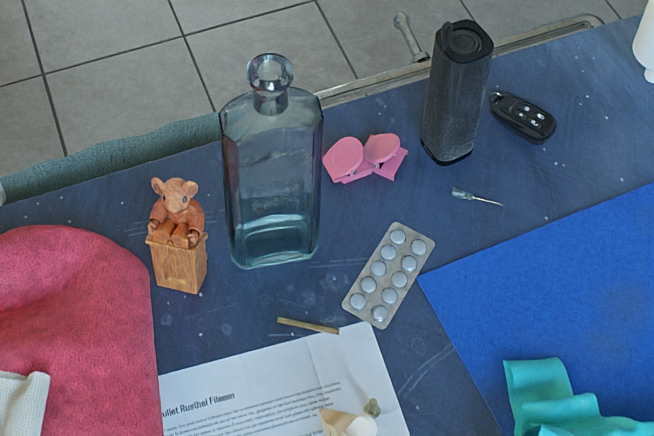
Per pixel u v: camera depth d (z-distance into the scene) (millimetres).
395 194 853
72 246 785
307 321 777
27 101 1960
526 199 850
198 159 875
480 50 787
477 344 763
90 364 714
